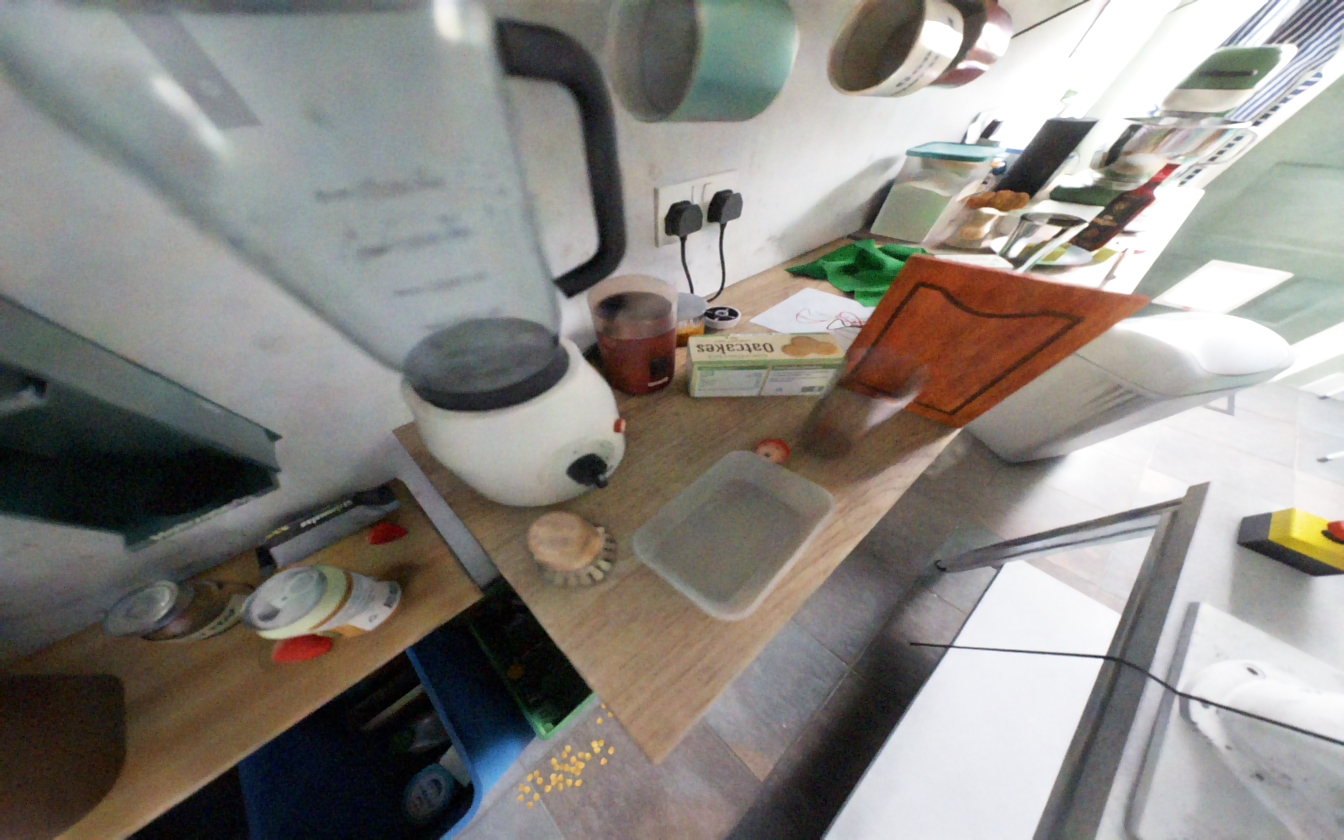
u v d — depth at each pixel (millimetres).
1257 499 524
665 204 445
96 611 362
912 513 1204
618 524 335
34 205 193
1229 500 524
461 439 248
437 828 634
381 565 402
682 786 768
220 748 297
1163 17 1226
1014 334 309
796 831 720
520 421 242
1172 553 490
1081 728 398
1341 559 421
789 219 653
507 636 959
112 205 208
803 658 924
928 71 350
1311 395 1555
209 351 279
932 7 298
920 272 316
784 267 722
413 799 651
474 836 725
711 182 466
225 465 297
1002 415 1301
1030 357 317
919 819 593
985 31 358
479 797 500
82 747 278
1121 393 976
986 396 363
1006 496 1241
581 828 730
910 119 676
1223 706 325
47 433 251
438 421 237
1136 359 928
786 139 510
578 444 276
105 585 350
